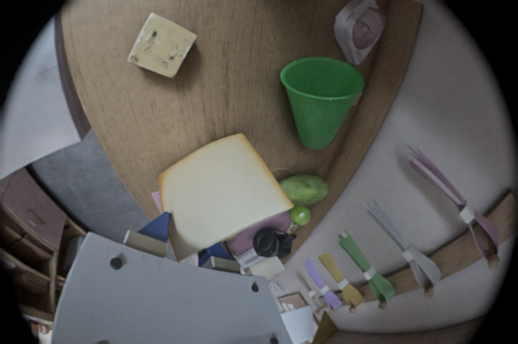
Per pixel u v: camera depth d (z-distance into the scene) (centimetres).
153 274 6.3
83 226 95.2
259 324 7.8
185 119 13.9
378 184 27.6
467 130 9.3
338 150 33.2
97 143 68.9
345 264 42.2
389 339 23.6
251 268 66.5
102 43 5.5
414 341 15.7
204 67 11.2
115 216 111.3
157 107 11.7
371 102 22.1
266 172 14.3
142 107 10.9
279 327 8.3
